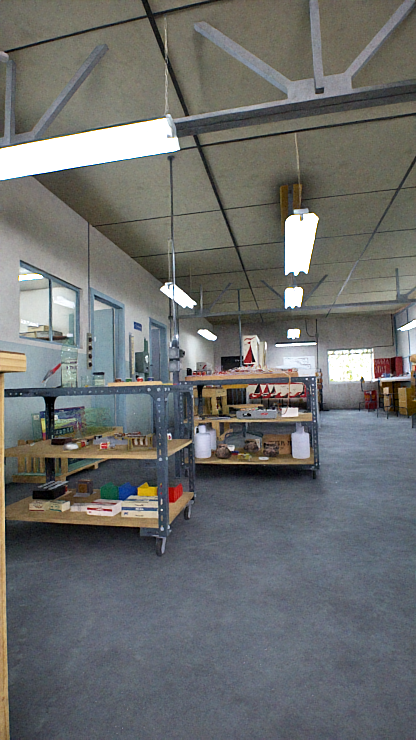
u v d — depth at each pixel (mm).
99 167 3526
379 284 8050
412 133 3155
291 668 979
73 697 900
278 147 3314
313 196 4205
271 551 1703
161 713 850
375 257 6312
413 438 4974
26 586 1444
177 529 2012
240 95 2699
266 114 2001
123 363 5523
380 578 1425
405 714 820
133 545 1816
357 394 11588
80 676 970
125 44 2253
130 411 5722
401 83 1868
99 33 2172
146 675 970
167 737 787
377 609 1226
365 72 2513
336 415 9154
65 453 1830
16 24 2088
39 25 2103
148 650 1067
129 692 914
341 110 1983
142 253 5816
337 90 1937
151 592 1383
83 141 2099
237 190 4032
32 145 2113
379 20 2137
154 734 795
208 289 8060
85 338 4513
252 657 1026
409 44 2298
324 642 1077
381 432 5703
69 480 3210
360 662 990
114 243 5381
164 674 972
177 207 4371
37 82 2508
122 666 1005
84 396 4434
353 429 6208
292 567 1543
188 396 2255
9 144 2155
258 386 6954
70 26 2119
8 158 2220
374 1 2024
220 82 2575
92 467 3663
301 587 1385
